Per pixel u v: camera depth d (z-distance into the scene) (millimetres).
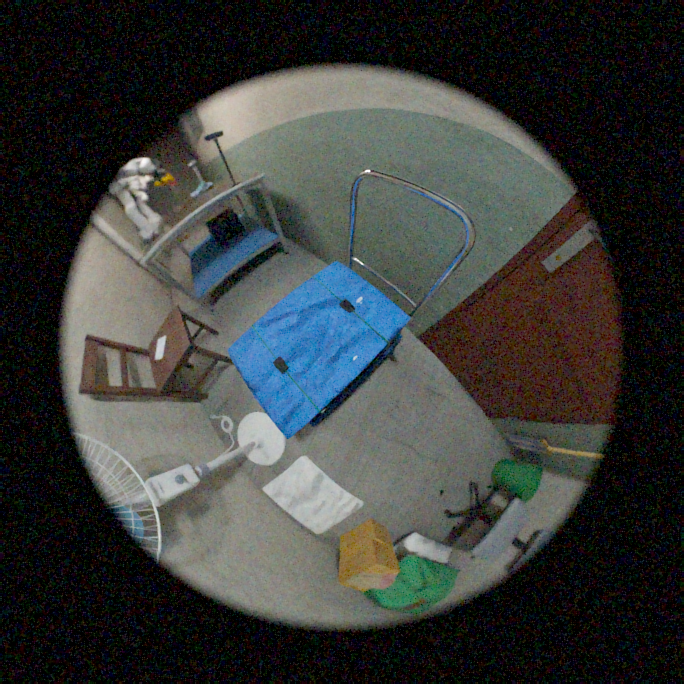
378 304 506
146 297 725
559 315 186
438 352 904
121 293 420
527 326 315
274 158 489
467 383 828
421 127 128
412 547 432
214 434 764
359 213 575
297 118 212
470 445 763
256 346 460
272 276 1172
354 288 525
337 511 650
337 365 445
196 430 646
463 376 825
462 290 490
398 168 289
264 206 1087
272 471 742
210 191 555
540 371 322
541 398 347
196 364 943
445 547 415
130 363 397
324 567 358
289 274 1172
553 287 173
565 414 222
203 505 320
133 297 553
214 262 978
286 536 473
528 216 133
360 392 902
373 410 869
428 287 630
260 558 256
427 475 723
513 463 546
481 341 557
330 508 657
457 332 661
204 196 525
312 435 825
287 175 586
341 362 448
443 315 671
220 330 1029
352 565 325
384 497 690
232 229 1002
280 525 529
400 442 805
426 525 580
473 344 611
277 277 1166
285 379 432
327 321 477
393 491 702
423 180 278
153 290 859
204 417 789
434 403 871
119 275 400
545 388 316
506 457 685
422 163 230
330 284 525
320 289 515
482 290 410
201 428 696
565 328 178
